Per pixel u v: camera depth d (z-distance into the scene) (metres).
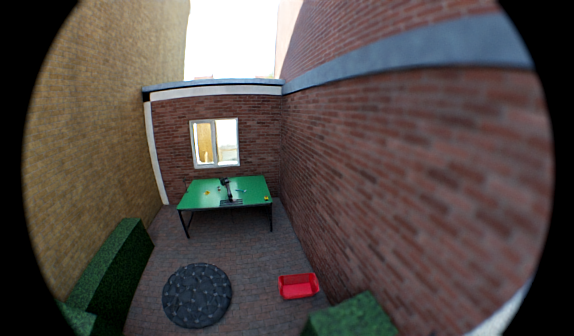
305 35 2.104
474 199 0.419
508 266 0.201
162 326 1.077
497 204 0.308
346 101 1.345
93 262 0.951
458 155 0.499
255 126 3.655
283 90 3.319
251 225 3.303
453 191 0.530
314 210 2.211
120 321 0.811
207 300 1.558
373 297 0.960
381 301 0.919
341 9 1.167
